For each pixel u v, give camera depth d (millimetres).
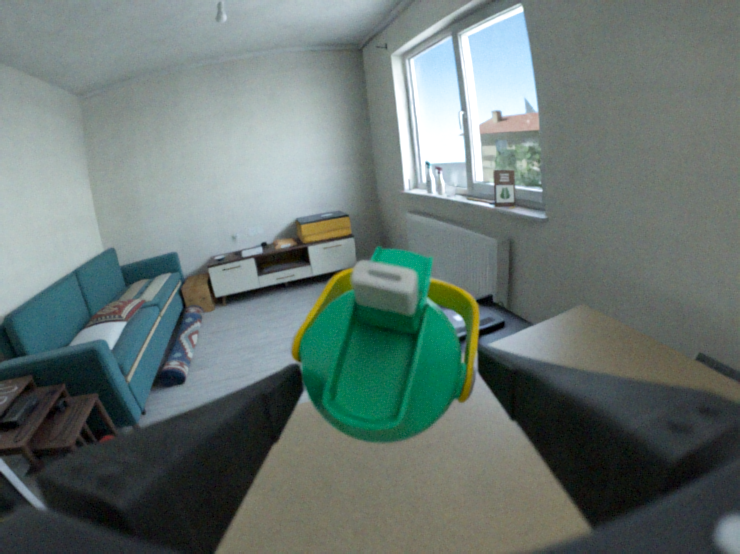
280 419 102
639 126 877
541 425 72
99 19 1175
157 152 2732
